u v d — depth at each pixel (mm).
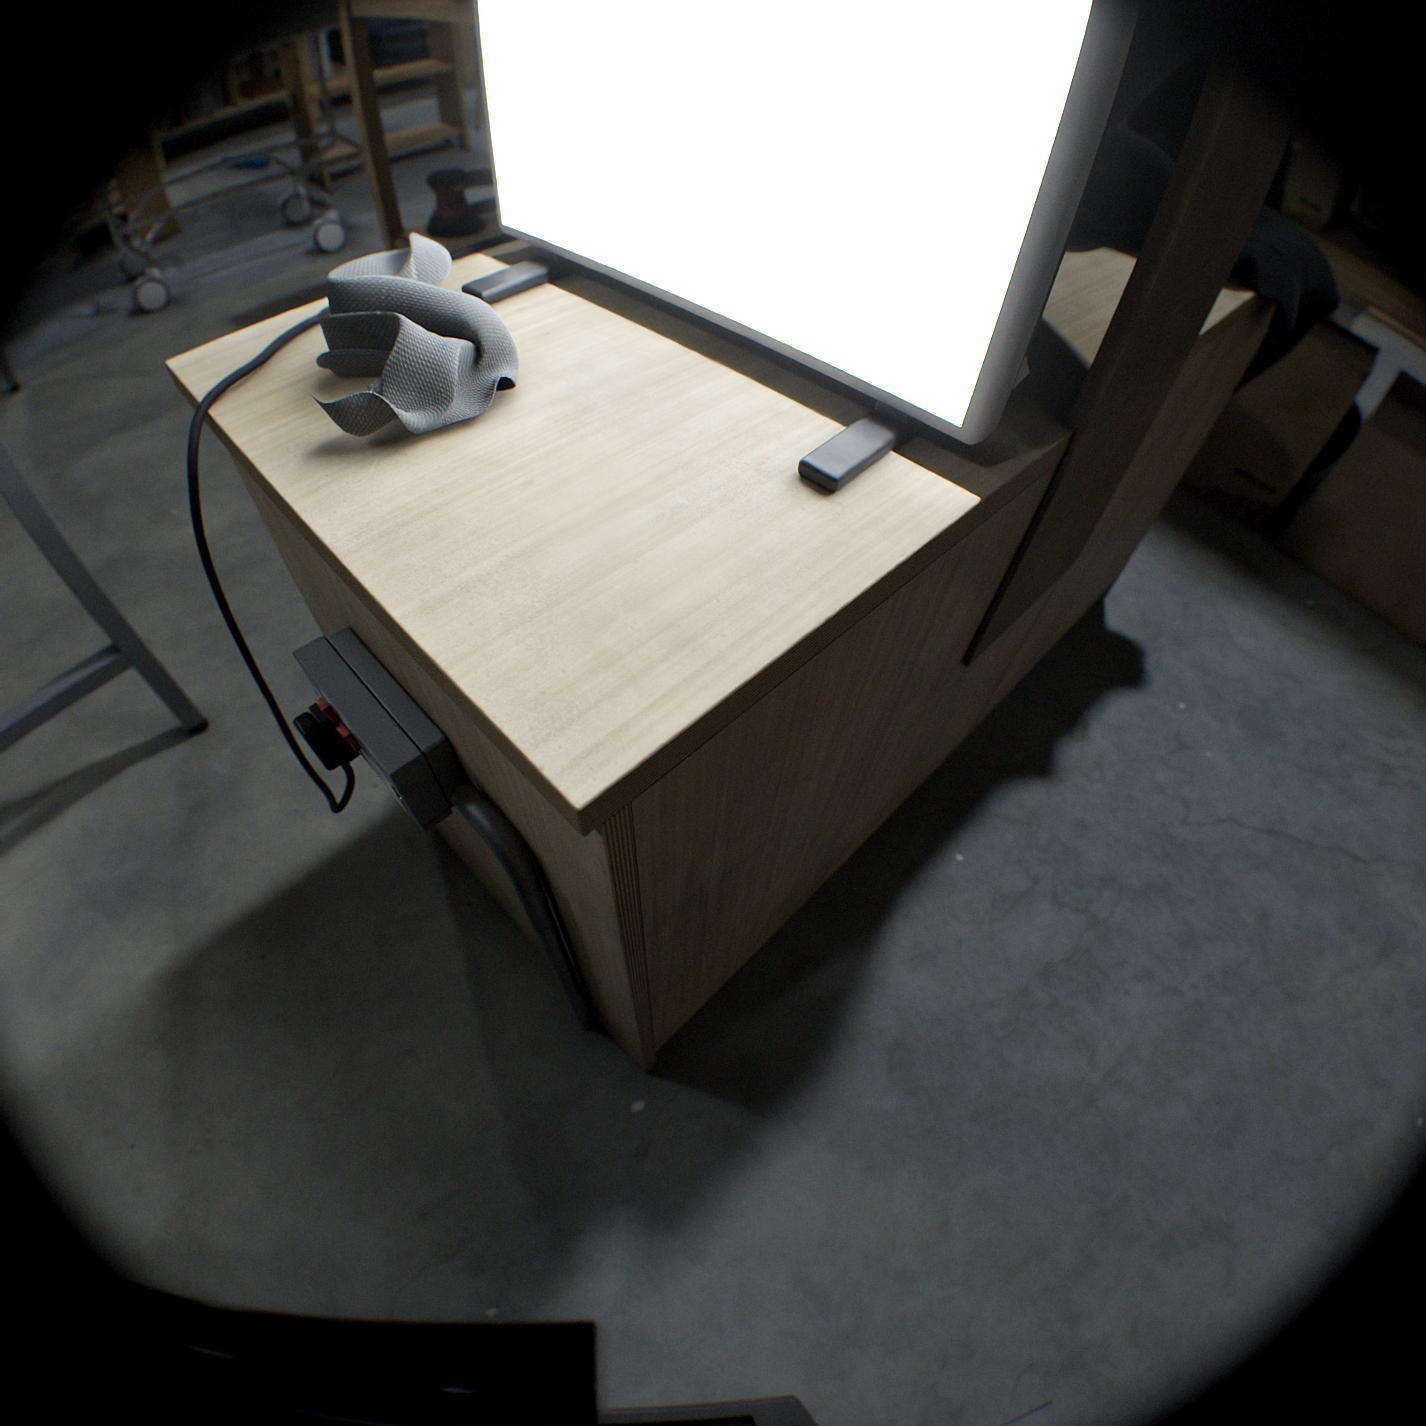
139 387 1711
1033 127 301
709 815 428
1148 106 881
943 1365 709
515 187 542
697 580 382
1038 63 281
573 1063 881
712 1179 815
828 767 574
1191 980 984
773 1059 899
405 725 493
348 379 479
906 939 1001
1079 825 1125
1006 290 361
